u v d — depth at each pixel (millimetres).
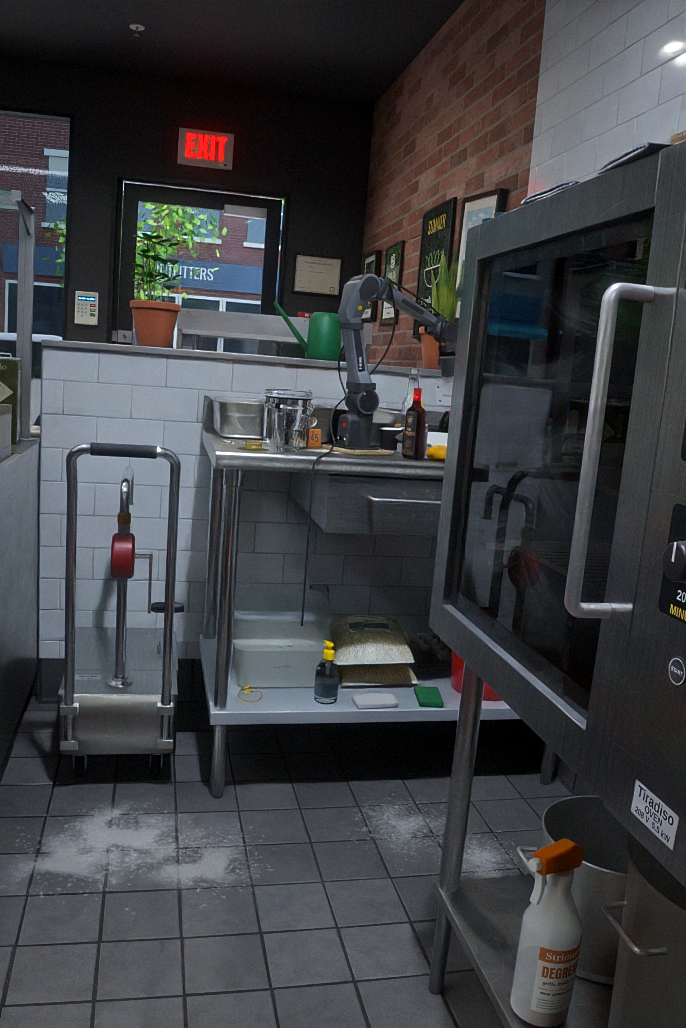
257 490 2652
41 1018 1353
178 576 2649
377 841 1992
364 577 2785
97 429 2508
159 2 3663
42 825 1937
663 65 2001
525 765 2457
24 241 2380
